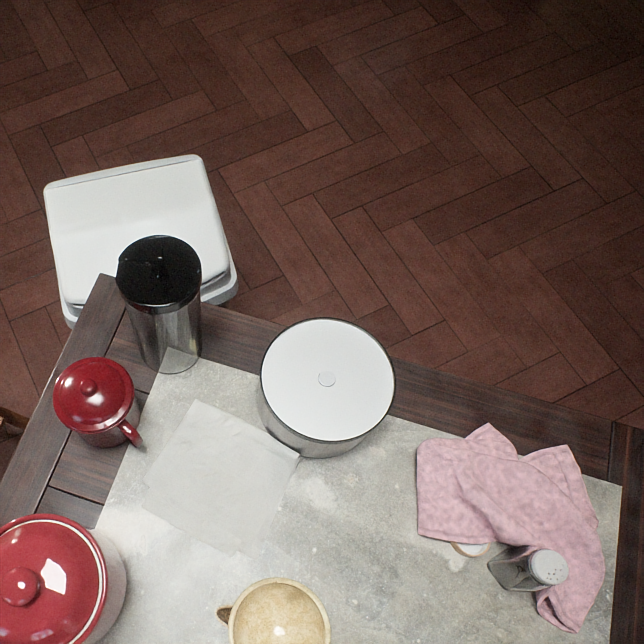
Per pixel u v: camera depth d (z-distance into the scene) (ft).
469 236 5.862
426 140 6.337
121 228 3.419
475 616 2.294
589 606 2.240
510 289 5.625
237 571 2.378
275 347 2.393
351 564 2.378
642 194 6.004
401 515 2.446
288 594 2.236
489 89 6.591
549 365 5.322
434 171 6.177
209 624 2.306
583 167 6.150
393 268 5.744
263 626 2.256
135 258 2.161
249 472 2.515
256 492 2.482
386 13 7.092
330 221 5.970
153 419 2.630
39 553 1.819
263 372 2.353
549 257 5.749
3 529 1.942
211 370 2.712
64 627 1.774
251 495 2.477
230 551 2.401
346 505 2.466
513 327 5.473
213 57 6.884
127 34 7.064
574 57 6.745
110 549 2.107
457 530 2.336
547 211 5.953
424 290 5.643
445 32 6.946
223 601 2.337
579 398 5.197
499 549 2.386
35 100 6.696
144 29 7.090
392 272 5.727
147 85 6.741
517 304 5.563
